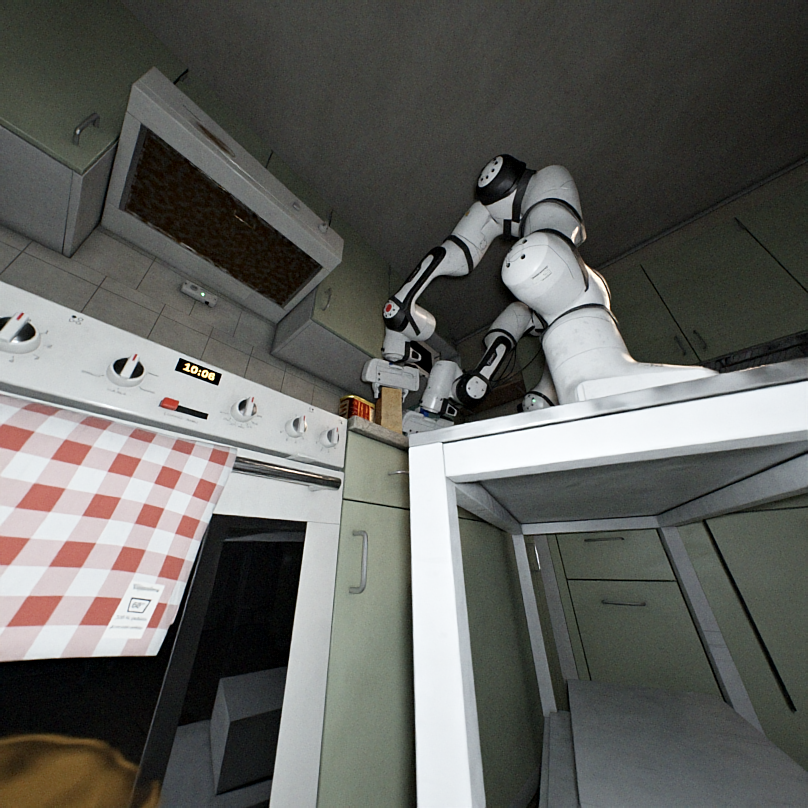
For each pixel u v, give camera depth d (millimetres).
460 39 1230
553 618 1189
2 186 683
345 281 1292
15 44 640
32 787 245
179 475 324
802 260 1262
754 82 1361
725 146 1573
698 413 228
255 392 517
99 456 276
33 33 674
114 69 795
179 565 306
